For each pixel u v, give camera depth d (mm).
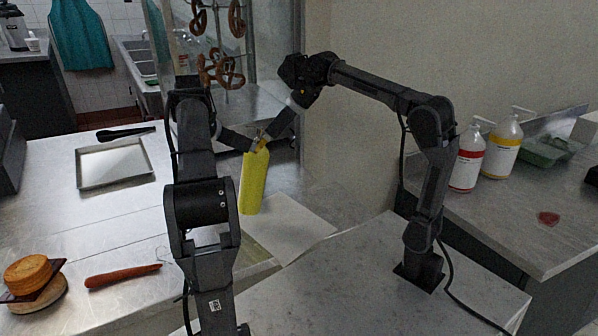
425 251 817
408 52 1230
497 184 1430
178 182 455
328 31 1060
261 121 1513
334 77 805
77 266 976
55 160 1461
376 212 1548
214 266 441
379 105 1275
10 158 1295
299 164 1447
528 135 1779
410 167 1458
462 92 1460
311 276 895
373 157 1383
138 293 898
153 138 1640
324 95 1164
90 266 976
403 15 1151
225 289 461
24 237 1075
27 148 1546
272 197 1246
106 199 1235
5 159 1240
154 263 983
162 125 1765
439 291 863
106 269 966
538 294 1195
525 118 1769
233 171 1396
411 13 1163
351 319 793
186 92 648
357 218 1152
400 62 1233
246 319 791
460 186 1359
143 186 1303
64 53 3713
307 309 813
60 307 868
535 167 1547
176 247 438
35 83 3158
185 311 531
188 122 578
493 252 1172
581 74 1822
